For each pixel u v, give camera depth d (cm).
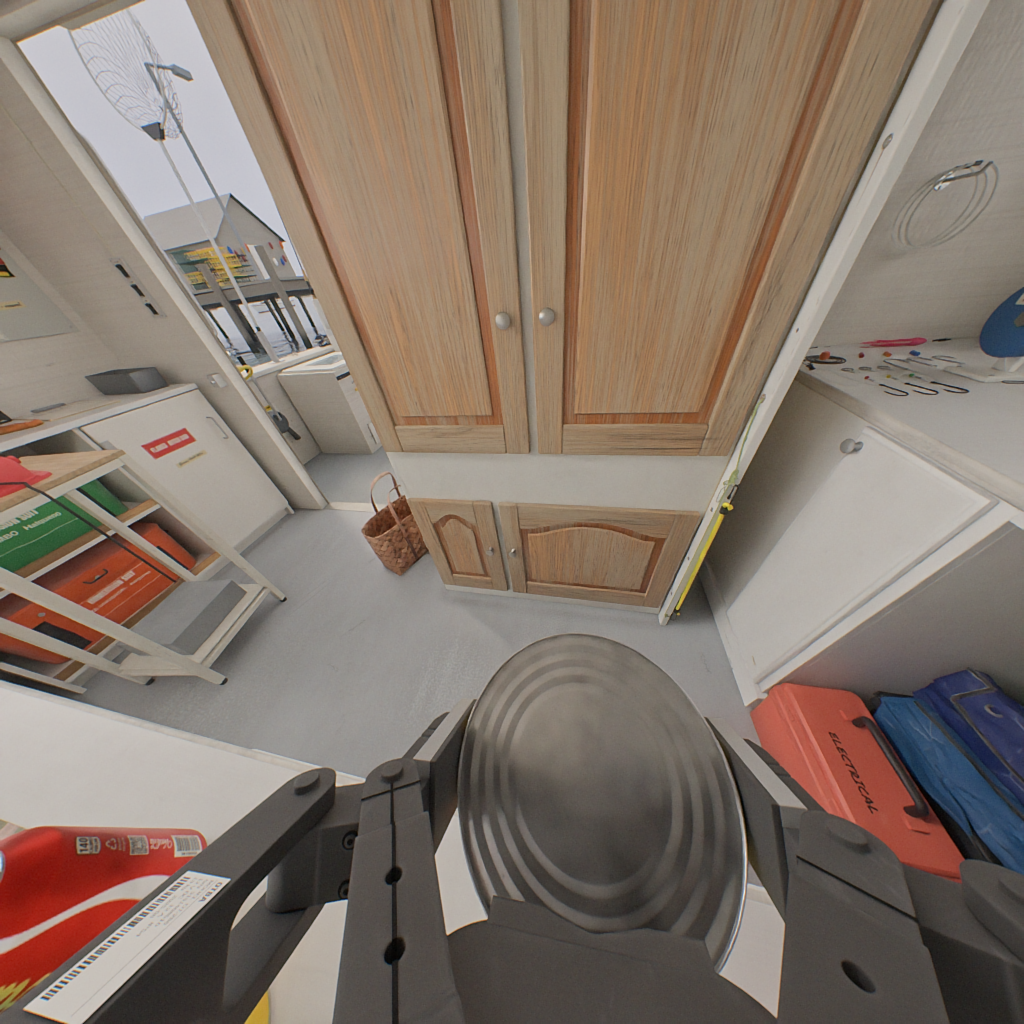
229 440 165.1
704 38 36.5
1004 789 56.7
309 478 196.4
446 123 44.9
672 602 108.9
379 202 52.3
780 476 88.7
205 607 118.4
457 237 53.6
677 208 46.3
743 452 67.2
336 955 16.3
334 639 129.4
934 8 33.6
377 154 48.4
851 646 67.6
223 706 112.0
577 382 66.6
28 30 86.5
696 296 52.9
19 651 112.8
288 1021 14.9
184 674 111.0
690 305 53.9
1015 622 53.9
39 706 28.5
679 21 36.1
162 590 148.5
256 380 212.7
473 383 71.2
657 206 46.5
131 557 136.0
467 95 42.5
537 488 91.5
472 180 48.9
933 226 76.3
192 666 107.7
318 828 6.1
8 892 12.2
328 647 126.7
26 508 74.6
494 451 82.8
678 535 90.9
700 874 6.6
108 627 87.5
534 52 39.2
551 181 46.6
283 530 193.1
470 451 84.3
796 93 37.8
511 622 127.9
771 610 86.4
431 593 143.6
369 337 69.2
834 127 38.8
